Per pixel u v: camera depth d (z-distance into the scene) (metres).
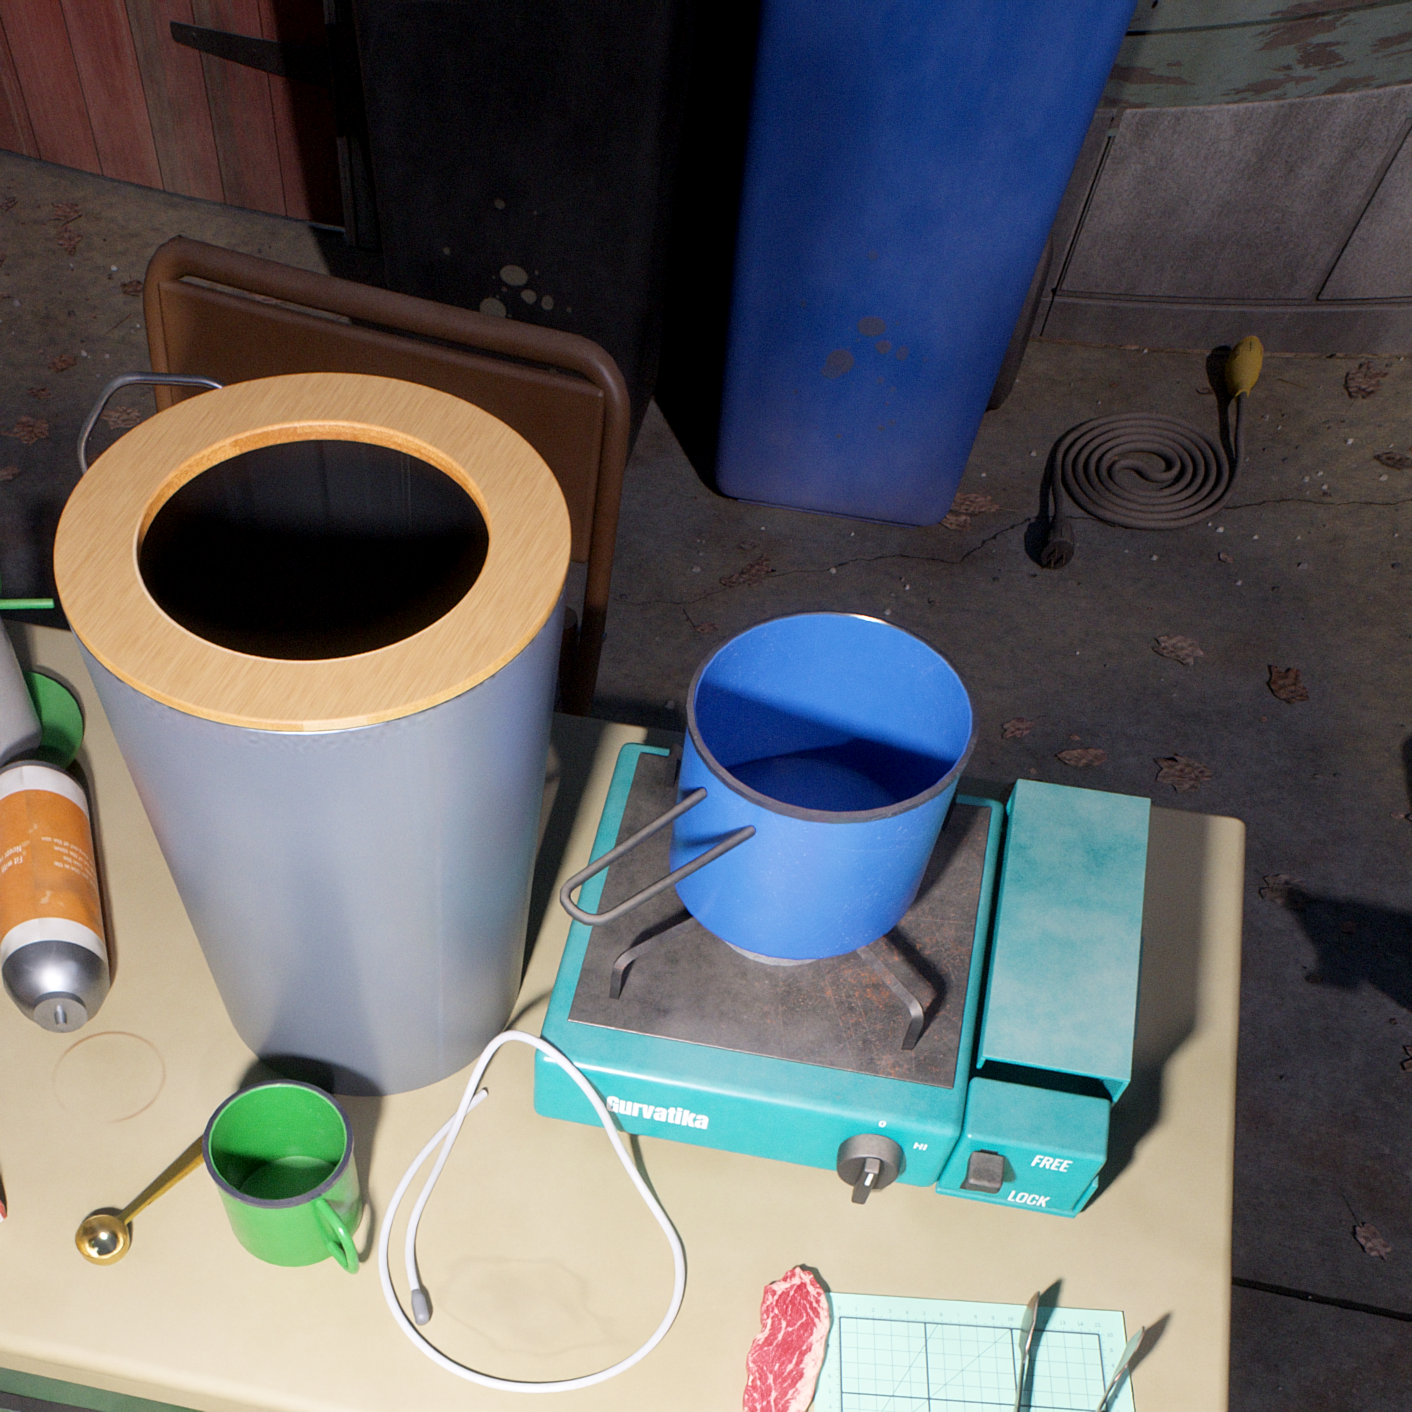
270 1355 0.834
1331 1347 1.629
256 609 0.828
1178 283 2.336
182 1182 0.887
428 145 1.928
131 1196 0.882
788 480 2.189
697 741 0.738
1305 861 1.938
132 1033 0.936
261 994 0.836
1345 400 2.330
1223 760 2.019
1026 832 0.885
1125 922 0.853
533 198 1.944
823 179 1.847
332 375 0.732
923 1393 0.818
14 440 2.346
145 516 0.690
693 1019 0.842
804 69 1.771
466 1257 0.862
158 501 0.698
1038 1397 0.816
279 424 0.716
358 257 2.550
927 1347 0.830
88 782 1.032
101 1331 0.842
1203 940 0.960
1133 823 0.887
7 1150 0.898
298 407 0.721
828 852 0.737
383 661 0.644
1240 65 2.164
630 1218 0.873
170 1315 0.846
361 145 2.432
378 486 0.779
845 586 2.183
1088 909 0.858
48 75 2.524
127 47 2.457
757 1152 0.866
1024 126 1.770
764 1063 0.830
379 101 1.906
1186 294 2.345
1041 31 1.711
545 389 1.124
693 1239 0.866
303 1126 0.857
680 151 2.020
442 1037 0.874
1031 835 0.884
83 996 0.897
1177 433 2.303
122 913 0.980
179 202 2.612
